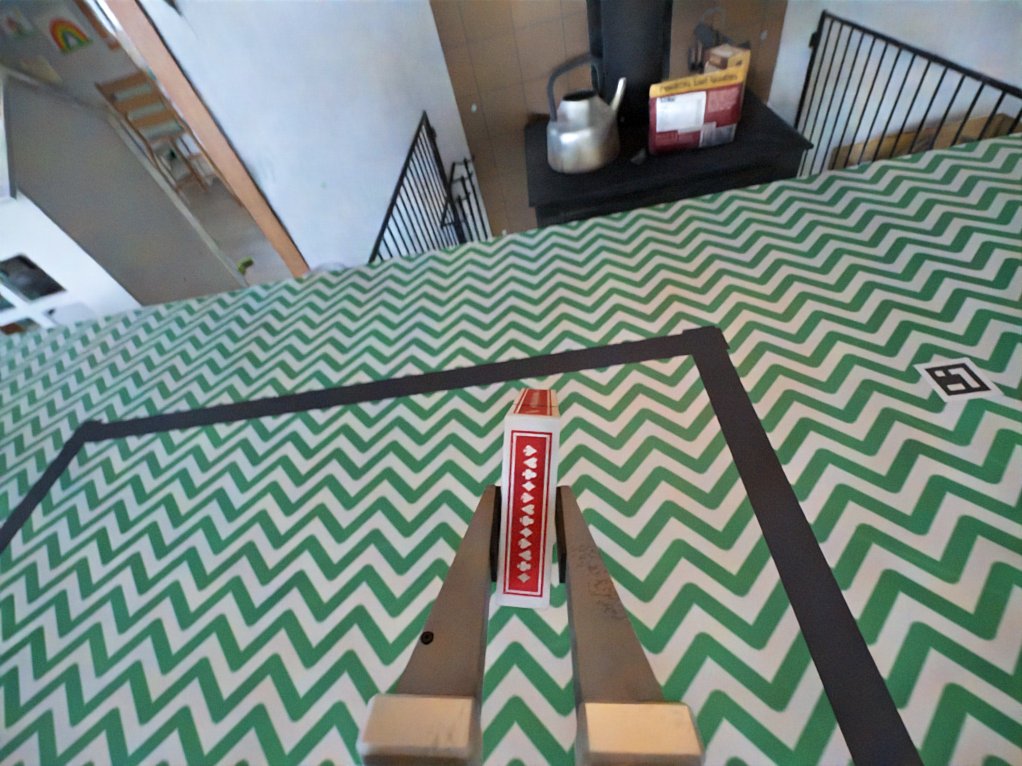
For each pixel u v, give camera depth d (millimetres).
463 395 503
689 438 406
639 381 462
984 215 511
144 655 383
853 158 1712
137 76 2927
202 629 387
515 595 150
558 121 1080
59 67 4568
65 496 536
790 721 268
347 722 318
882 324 442
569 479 405
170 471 525
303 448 502
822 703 270
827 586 309
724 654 296
